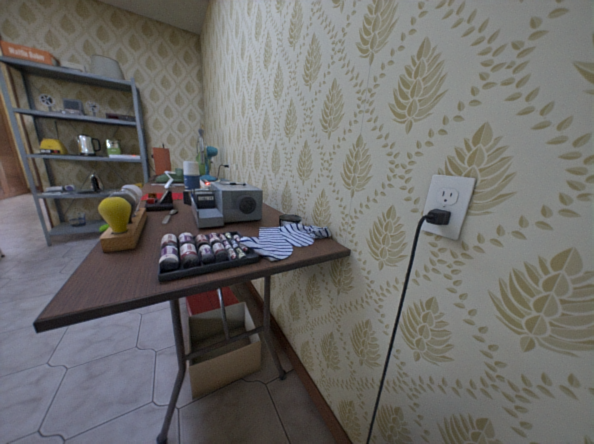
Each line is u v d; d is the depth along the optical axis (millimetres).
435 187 389
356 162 557
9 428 711
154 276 390
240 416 798
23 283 1460
